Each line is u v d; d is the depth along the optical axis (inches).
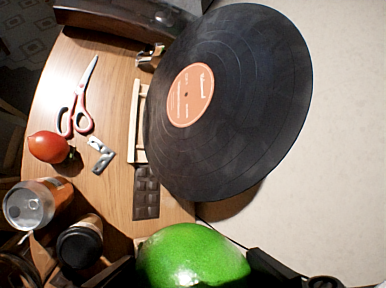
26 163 6.86
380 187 2.93
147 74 12.87
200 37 6.97
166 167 8.01
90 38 10.18
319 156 5.39
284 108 3.76
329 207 4.67
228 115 5.26
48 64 8.15
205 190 5.72
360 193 3.61
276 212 7.06
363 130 3.70
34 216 4.07
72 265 4.68
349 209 3.89
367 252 2.70
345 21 3.55
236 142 4.90
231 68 5.31
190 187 6.40
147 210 10.90
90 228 5.95
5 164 16.98
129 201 10.42
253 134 4.45
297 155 6.38
